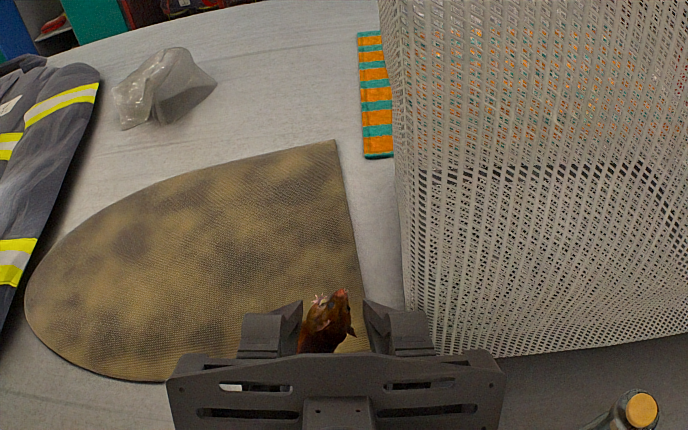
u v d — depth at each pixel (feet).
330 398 0.620
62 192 1.893
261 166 1.740
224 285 1.416
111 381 1.266
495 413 0.648
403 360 0.617
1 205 1.742
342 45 2.299
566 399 1.063
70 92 2.315
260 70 2.250
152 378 1.247
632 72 0.491
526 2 0.462
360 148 1.761
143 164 1.908
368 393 0.628
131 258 1.540
